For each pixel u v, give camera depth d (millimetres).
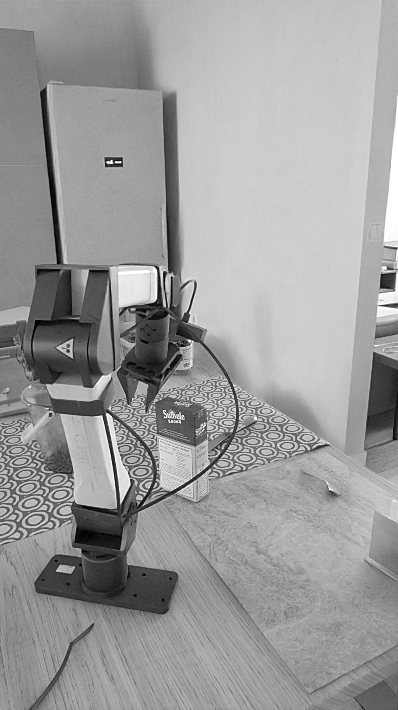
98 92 3022
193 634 651
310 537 821
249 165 2665
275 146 2445
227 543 812
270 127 2456
